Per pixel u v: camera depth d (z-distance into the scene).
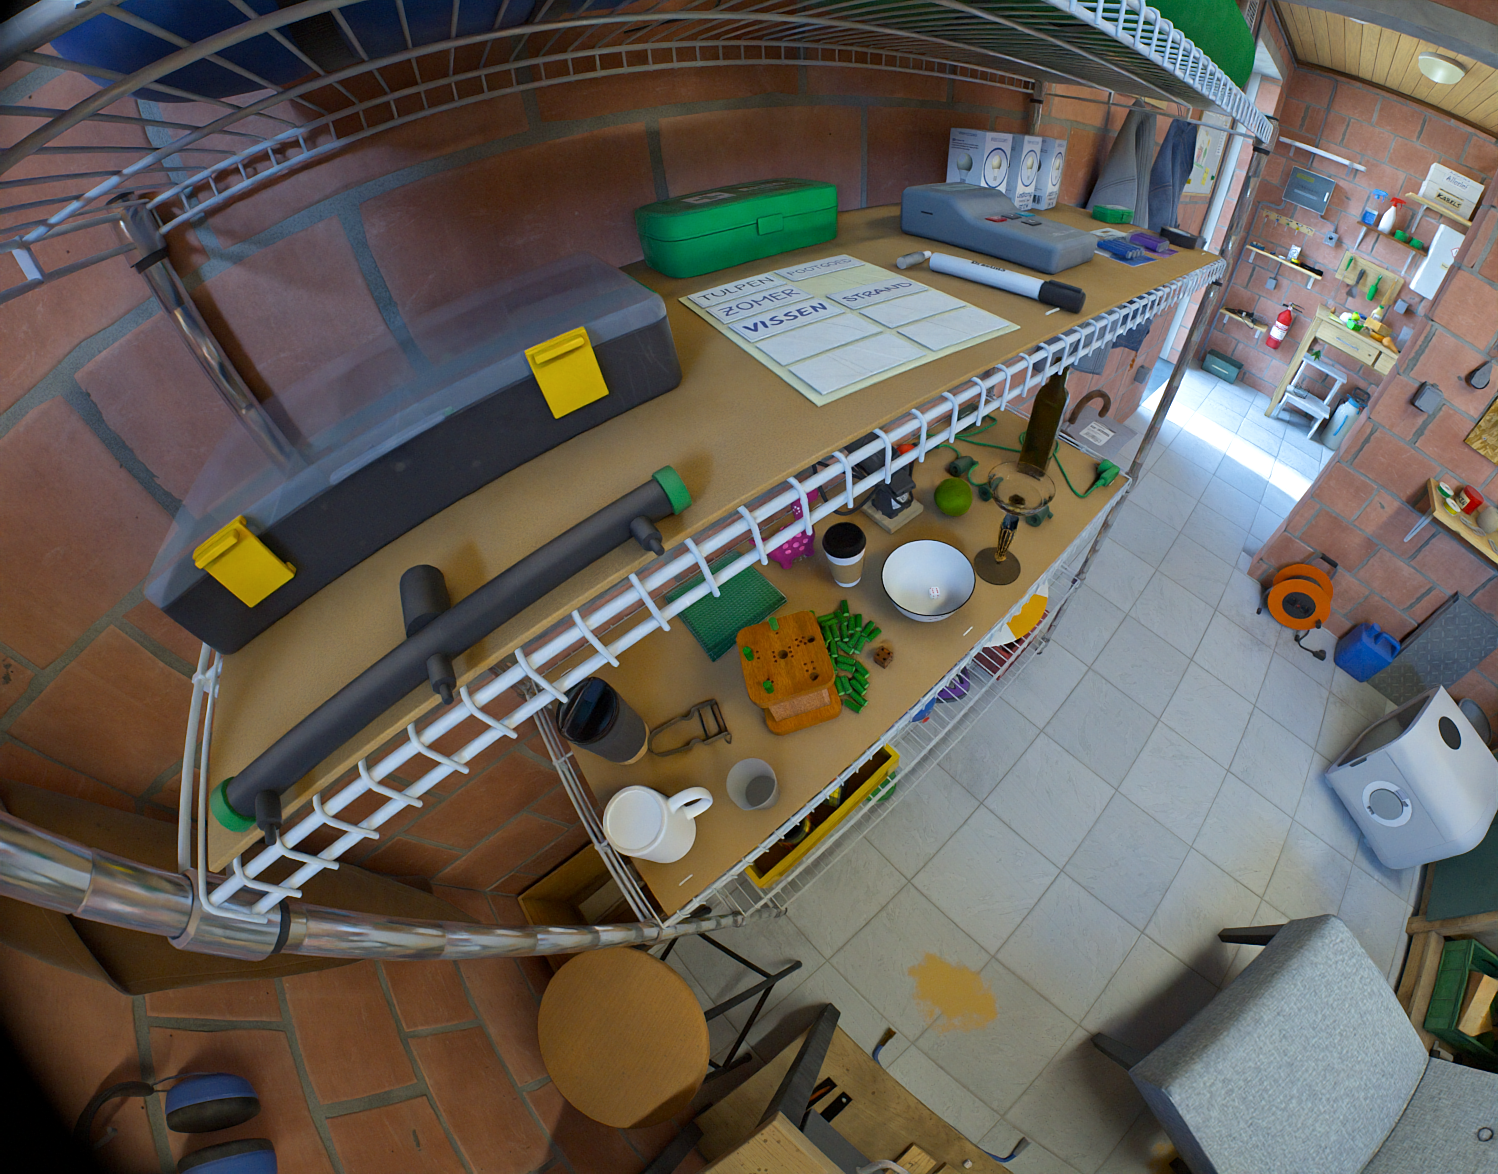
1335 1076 0.402
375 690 0.100
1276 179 2.305
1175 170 1.044
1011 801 1.278
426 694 0.116
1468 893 0.709
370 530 0.145
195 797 0.189
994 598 0.758
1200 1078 0.477
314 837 0.350
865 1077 0.676
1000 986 0.918
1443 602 1.247
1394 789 0.955
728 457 0.207
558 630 0.616
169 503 0.153
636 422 0.223
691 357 0.271
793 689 0.509
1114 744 1.401
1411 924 0.838
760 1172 0.252
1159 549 2.000
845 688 0.631
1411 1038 0.408
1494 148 1.214
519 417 0.183
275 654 0.108
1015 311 0.340
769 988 0.763
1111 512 1.091
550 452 0.205
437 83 0.196
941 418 1.127
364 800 0.419
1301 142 2.050
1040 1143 0.617
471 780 0.586
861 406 0.238
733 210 0.358
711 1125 0.554
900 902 1.071
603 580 0.157
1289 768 1.305
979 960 0.967
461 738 0.540
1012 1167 0.575
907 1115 0.616
